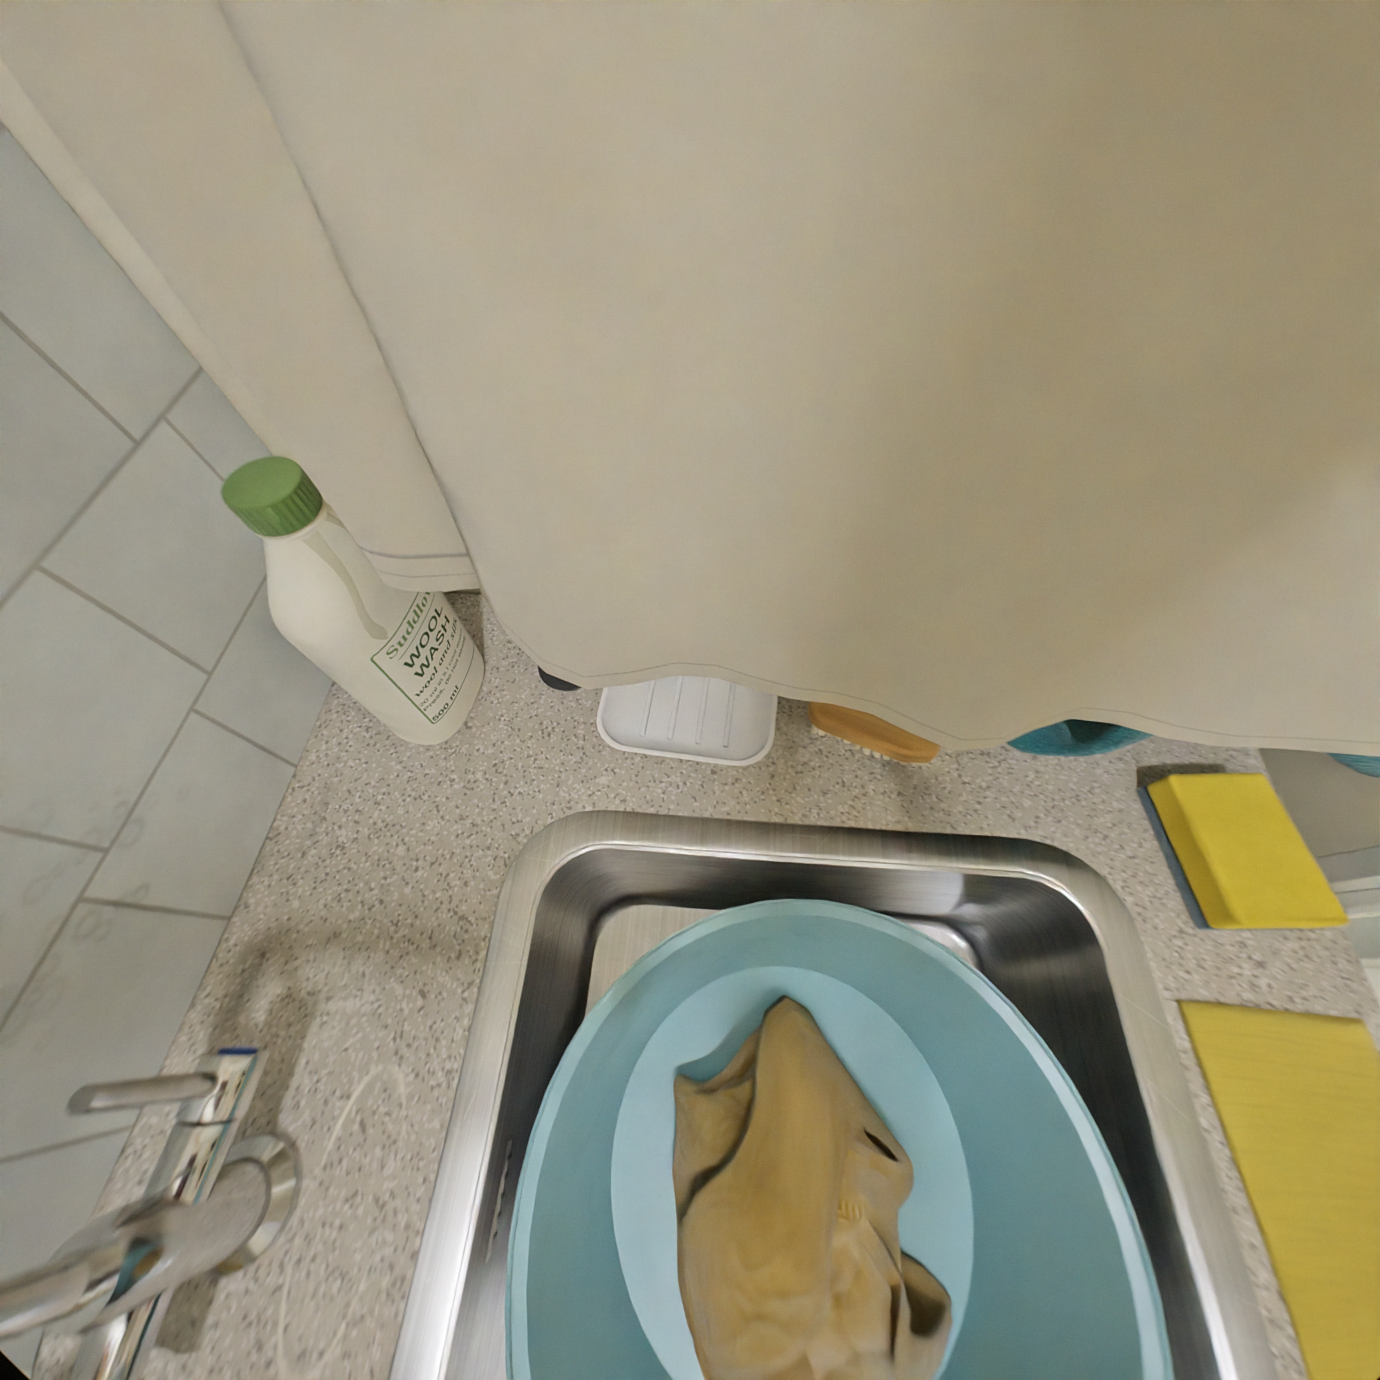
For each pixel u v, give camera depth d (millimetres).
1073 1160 333
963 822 395
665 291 129
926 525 169
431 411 153
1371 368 113
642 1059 449
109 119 108
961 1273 391
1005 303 115
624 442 158
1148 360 119
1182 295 109
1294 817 495
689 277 127
